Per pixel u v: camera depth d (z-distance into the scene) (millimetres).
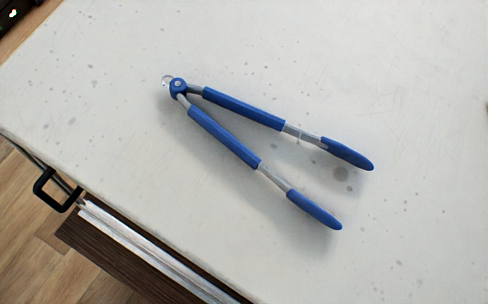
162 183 473
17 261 1803
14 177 1924
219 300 828
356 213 475
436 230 474
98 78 512
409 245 467
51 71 511
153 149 486
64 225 979
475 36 567
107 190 467
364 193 483
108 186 468
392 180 491
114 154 481
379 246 464
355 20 564
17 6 2119
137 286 944
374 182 489
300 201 453
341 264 455
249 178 481
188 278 838
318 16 562
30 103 496
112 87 509
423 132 514
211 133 483
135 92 509
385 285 451
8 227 1848
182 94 491
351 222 471
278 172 486
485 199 490
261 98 516
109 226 886
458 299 450
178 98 494
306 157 494
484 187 495
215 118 504
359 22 563
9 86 501
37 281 1781
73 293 1774
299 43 546
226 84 520
